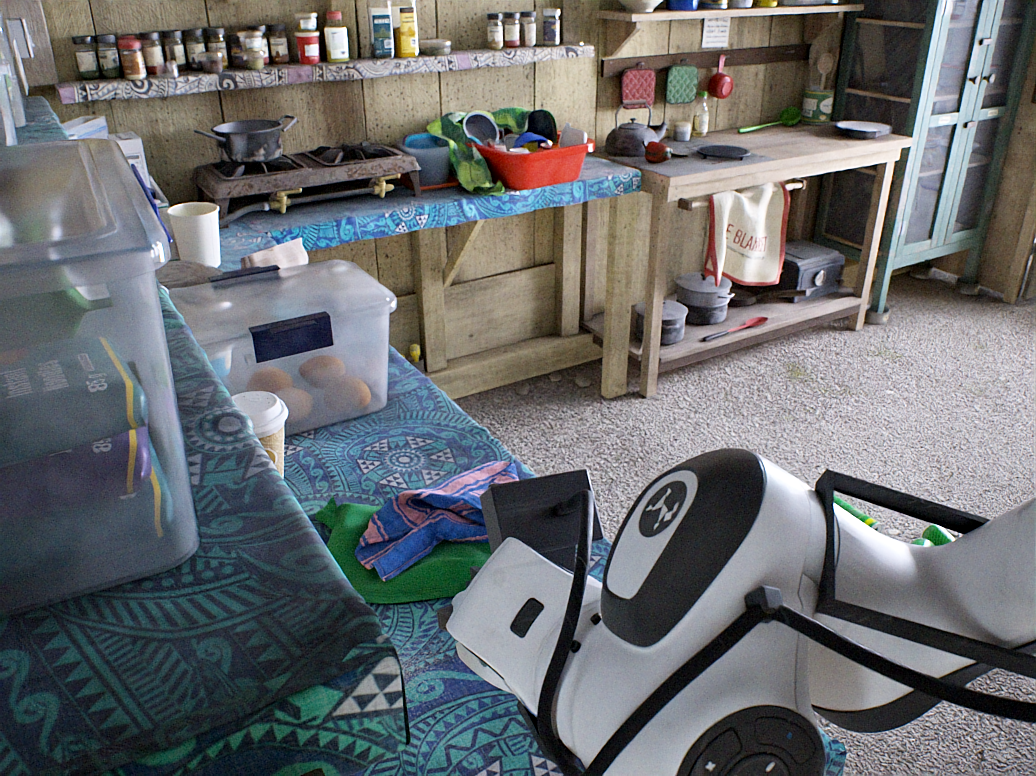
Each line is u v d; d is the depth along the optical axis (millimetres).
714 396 3188
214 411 652
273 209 2436
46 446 438
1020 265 3908
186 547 507
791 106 3617
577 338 3368
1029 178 3795
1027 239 3849
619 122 3184
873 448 2855
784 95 3570
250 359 1557
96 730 387
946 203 3725
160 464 588
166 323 804
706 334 3308
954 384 3264
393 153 2539
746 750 333
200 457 597
